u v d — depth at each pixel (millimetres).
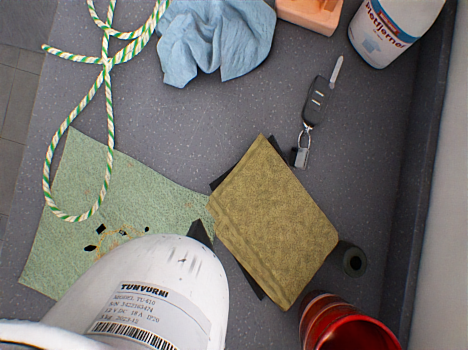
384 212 380
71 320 63
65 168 378
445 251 295
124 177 379
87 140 380
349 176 383
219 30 358
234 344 370
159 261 81
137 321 61
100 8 394
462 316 260
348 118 387
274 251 346
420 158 343
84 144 380
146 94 387
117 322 60
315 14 371
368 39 355
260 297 366
